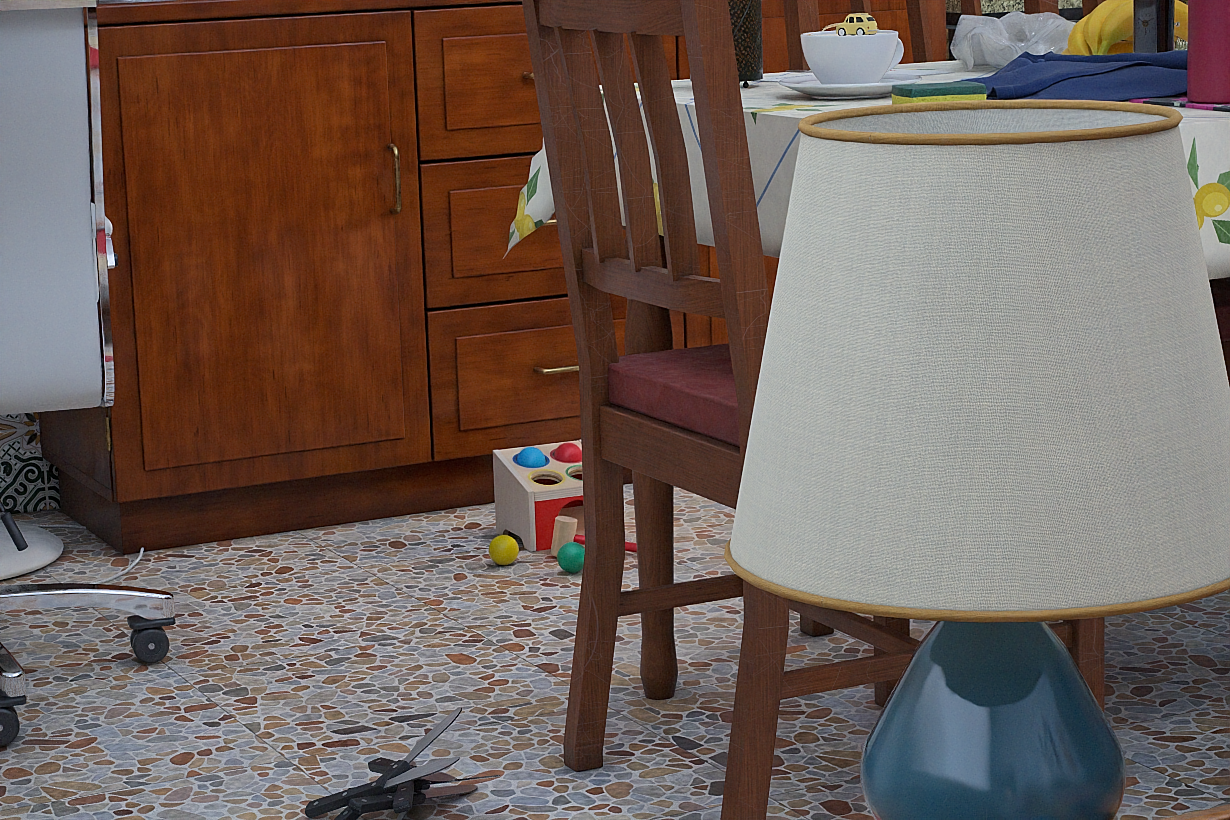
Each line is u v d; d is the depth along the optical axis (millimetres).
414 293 4355
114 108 4094
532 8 2988
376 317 4328
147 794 3127
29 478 4565
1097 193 1011
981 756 1077
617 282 2945
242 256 4214
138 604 3634
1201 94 2780
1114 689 3401
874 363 1022
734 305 2733
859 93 3013
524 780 3132
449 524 4391
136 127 4109
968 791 1074
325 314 4289
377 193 4296
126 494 4195
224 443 4248
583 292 3063
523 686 3497
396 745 3275
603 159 2948
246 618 3867
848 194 1032
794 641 3659
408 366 4370
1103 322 1010
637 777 3129
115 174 4110
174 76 4123
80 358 3319
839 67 3023
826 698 3403
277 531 4368
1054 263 1006
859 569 1024
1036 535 1005
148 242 4145
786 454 1054
